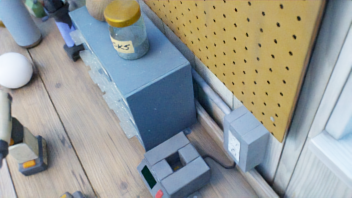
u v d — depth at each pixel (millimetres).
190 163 677
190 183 660
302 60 365
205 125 773
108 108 870
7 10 930
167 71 636
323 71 382
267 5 372
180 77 657
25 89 946
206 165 671
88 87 924
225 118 600
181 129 794
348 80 354
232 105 675
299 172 557
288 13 348
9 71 885
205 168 667
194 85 824
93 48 700
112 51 688
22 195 745
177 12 619
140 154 776
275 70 423
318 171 501
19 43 1031
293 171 579
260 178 661
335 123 409
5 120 641
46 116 877
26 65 915
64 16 888
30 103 911
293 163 560
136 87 620
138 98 630
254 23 412
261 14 390
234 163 682
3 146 608
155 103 669
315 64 388
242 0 411
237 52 489
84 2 1176
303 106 452
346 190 459
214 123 752
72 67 980
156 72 638
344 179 406
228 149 670
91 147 802
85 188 739
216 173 726
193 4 541
